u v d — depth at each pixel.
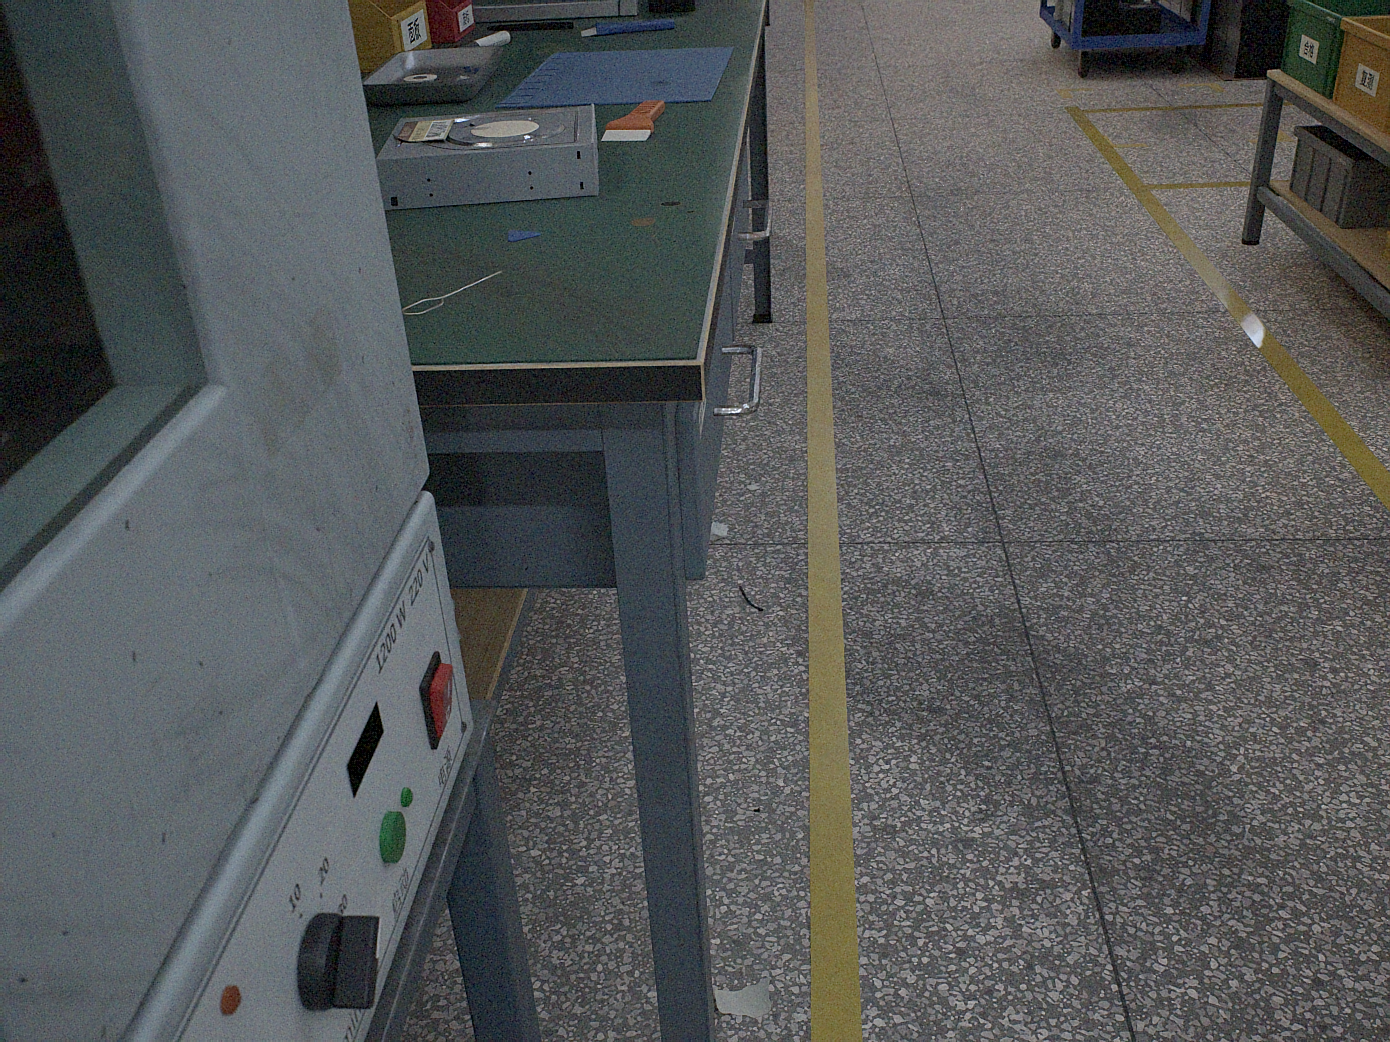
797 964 1.350
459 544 0.871
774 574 2.019
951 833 1.505
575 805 1.581
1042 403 2.510
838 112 4.806
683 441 0.823
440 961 1.379
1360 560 1.964
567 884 1.467
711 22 1.747
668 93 1.339
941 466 2.304
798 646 1.847
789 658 1.823
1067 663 1.778
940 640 1.841
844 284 3.163
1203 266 3.134
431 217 0.993
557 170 1.009
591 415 0.762
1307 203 3.005
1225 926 1.363
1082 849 1.471
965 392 2.574
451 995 1.339
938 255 3.316
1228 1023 1.259
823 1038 1.267
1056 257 3.253
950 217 3.594
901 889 1.433
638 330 0.760
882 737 1.662
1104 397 2.519
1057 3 5.500
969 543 2.069
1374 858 1.436
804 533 2.124
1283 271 3.077
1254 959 1.324
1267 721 1.649
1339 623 1.825
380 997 0.568
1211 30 5.156
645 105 1.254
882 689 1.750
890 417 2.492
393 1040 0.590
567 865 1.493
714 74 1.415
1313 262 3.120
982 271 3.191
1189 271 3.112
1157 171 3.885
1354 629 1.811
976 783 1.577
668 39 1.646
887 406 2.536
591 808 1.575
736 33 1.658
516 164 1.004
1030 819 1.518
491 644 1.574
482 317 0.794
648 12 1.857
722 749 1.658
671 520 0.794
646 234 0.925
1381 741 1.604
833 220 3.628
